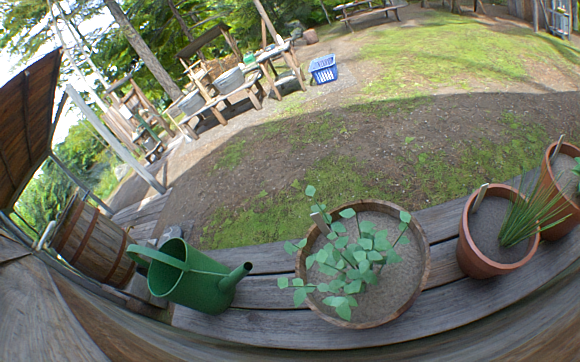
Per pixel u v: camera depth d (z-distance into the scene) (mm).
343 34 4780
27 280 124
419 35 2953
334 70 2649
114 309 684
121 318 454
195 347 427
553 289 205
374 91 2171
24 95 874
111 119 4491
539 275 239
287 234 1426
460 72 1765
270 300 574
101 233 1062
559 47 1029
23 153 1373
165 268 604
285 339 472
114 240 1154
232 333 534
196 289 509
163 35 8529
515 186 419
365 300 331
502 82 1363
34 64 798
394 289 321
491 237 293
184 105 3080
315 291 386
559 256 215
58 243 757
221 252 787
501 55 1628
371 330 407
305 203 1544
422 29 3151
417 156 1365
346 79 2666
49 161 5616
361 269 231
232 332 536
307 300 350
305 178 1718
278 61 5159
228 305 606
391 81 2183
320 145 1923
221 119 3304
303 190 1642
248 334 517
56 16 2725
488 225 311
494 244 282
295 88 3169
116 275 1102
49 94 1467
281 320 517
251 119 3049
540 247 276
